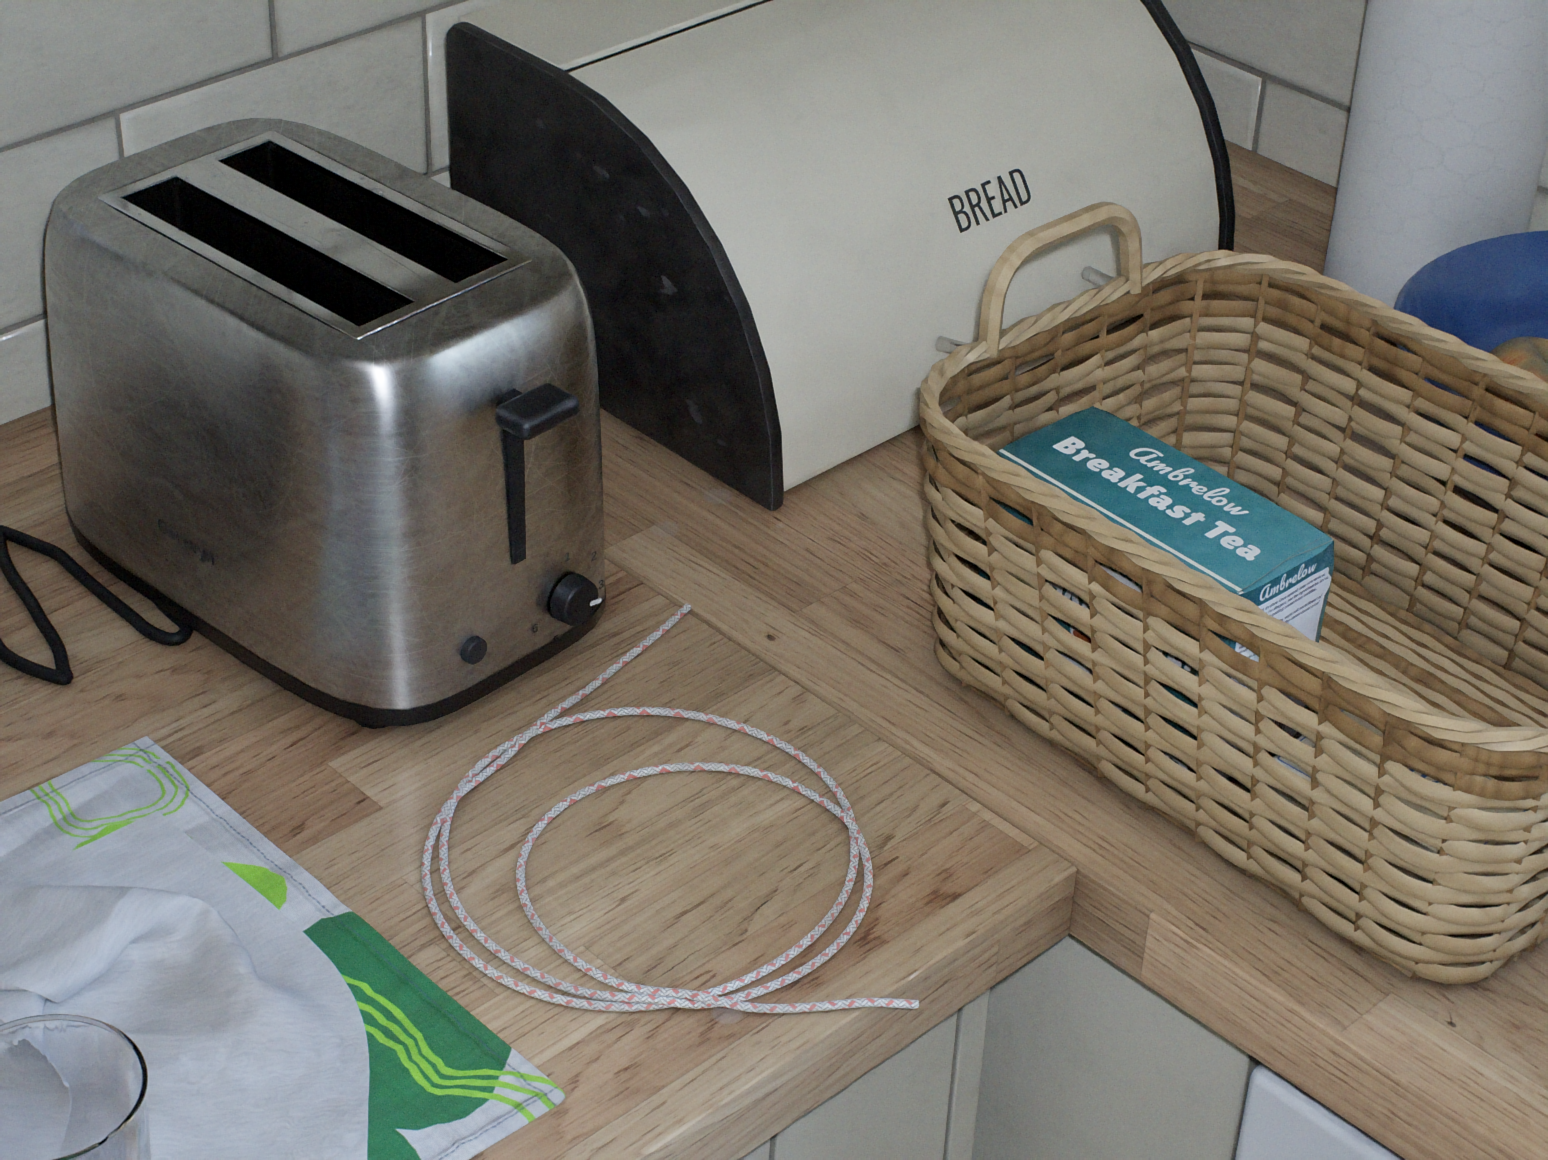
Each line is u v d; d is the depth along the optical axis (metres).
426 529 1.204
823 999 1.131
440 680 1.251
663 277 1.413
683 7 1.493
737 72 1.451
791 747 1.260
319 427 1.179
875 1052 1.150
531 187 1.468
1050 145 1.524
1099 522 1.159
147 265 1.227
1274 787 1.197
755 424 1.404
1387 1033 1.126
